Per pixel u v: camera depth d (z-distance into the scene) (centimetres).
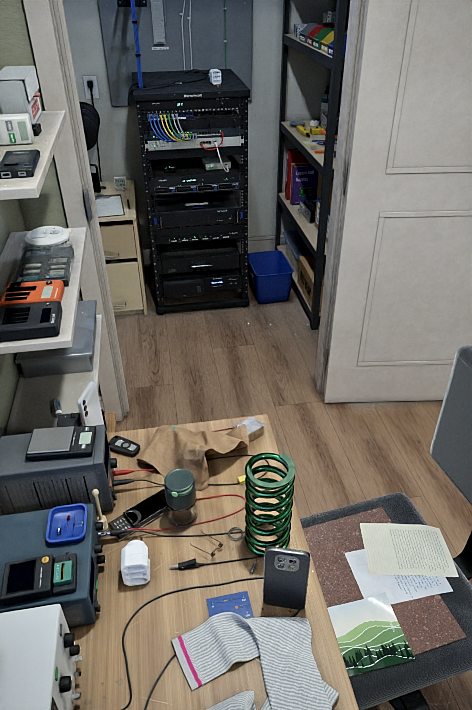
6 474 104.0
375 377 247.4
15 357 162.4
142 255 344.7
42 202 188.9
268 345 295.1
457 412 127.0
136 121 320.7
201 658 90.5
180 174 279.2
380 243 209.7
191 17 294.2
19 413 150.8
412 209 202.2
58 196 188.6
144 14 290.0
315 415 249.8
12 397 155.0
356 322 230.2
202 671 88.9
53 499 109.6
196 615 96.9
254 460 99.6
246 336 302.3
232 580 102.2
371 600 126.8
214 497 117.9
